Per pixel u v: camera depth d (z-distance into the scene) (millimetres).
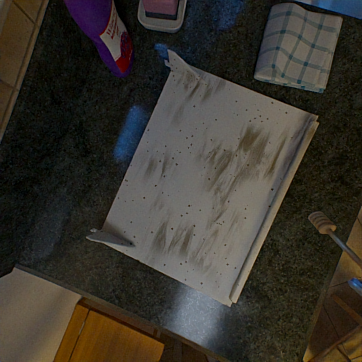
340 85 338
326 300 1199
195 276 347
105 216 368
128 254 357
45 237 377
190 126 349
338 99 338
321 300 345
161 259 352
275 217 345
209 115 347
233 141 343
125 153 366
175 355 987
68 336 841
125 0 367
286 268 343
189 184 349
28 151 310
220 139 345
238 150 342
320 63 334
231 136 343
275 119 337
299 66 336
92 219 370
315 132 340
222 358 354
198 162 348
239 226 341
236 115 343
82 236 372
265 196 338
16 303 463
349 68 337
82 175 372
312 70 335
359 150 335
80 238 372
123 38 311
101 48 295
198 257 346
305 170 341
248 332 347
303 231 341
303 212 341
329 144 338
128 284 364
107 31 269
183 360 1263
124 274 365
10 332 487
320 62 334
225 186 344
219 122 345
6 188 299
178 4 341
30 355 634
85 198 371
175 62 324
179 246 349
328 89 339
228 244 342
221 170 344
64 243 374
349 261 1190
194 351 1258
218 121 345
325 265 338
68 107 353
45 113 313
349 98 337
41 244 378
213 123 346
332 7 561
